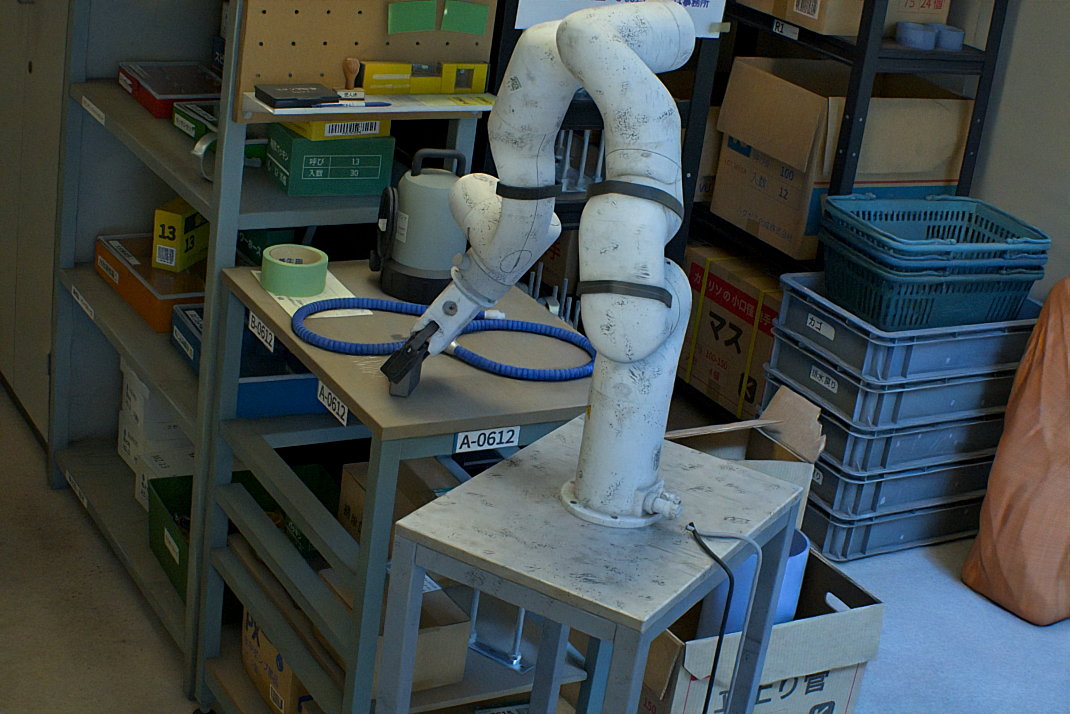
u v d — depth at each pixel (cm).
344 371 245.1
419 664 257.5
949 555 408.2
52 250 363.8
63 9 346.1
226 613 317.8
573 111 304.2
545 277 517.6
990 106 435.8
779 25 421.8
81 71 343.9
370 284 277.7
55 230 361.0
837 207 391.0
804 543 312.4
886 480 396.0
